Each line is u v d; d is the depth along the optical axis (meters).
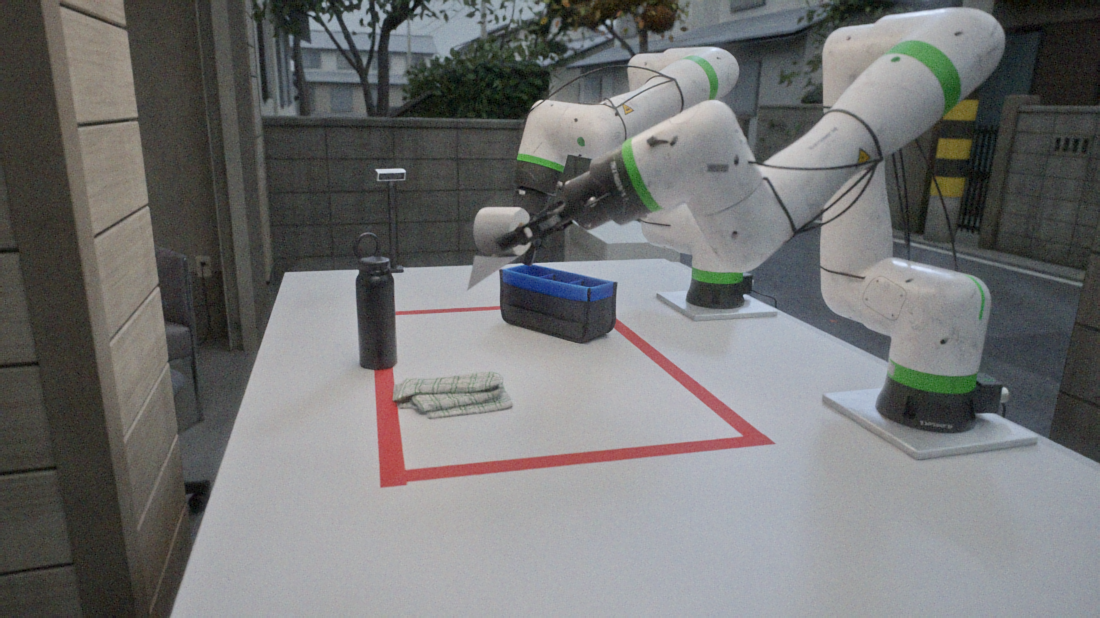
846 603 0.784
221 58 3.572
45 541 1.011
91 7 1.051
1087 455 1.961
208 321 4.050
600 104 1.460
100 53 1.081
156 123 3.804
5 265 0.910
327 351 1.534
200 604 0.759
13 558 1.004
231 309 3.938
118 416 1.048
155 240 3.948
